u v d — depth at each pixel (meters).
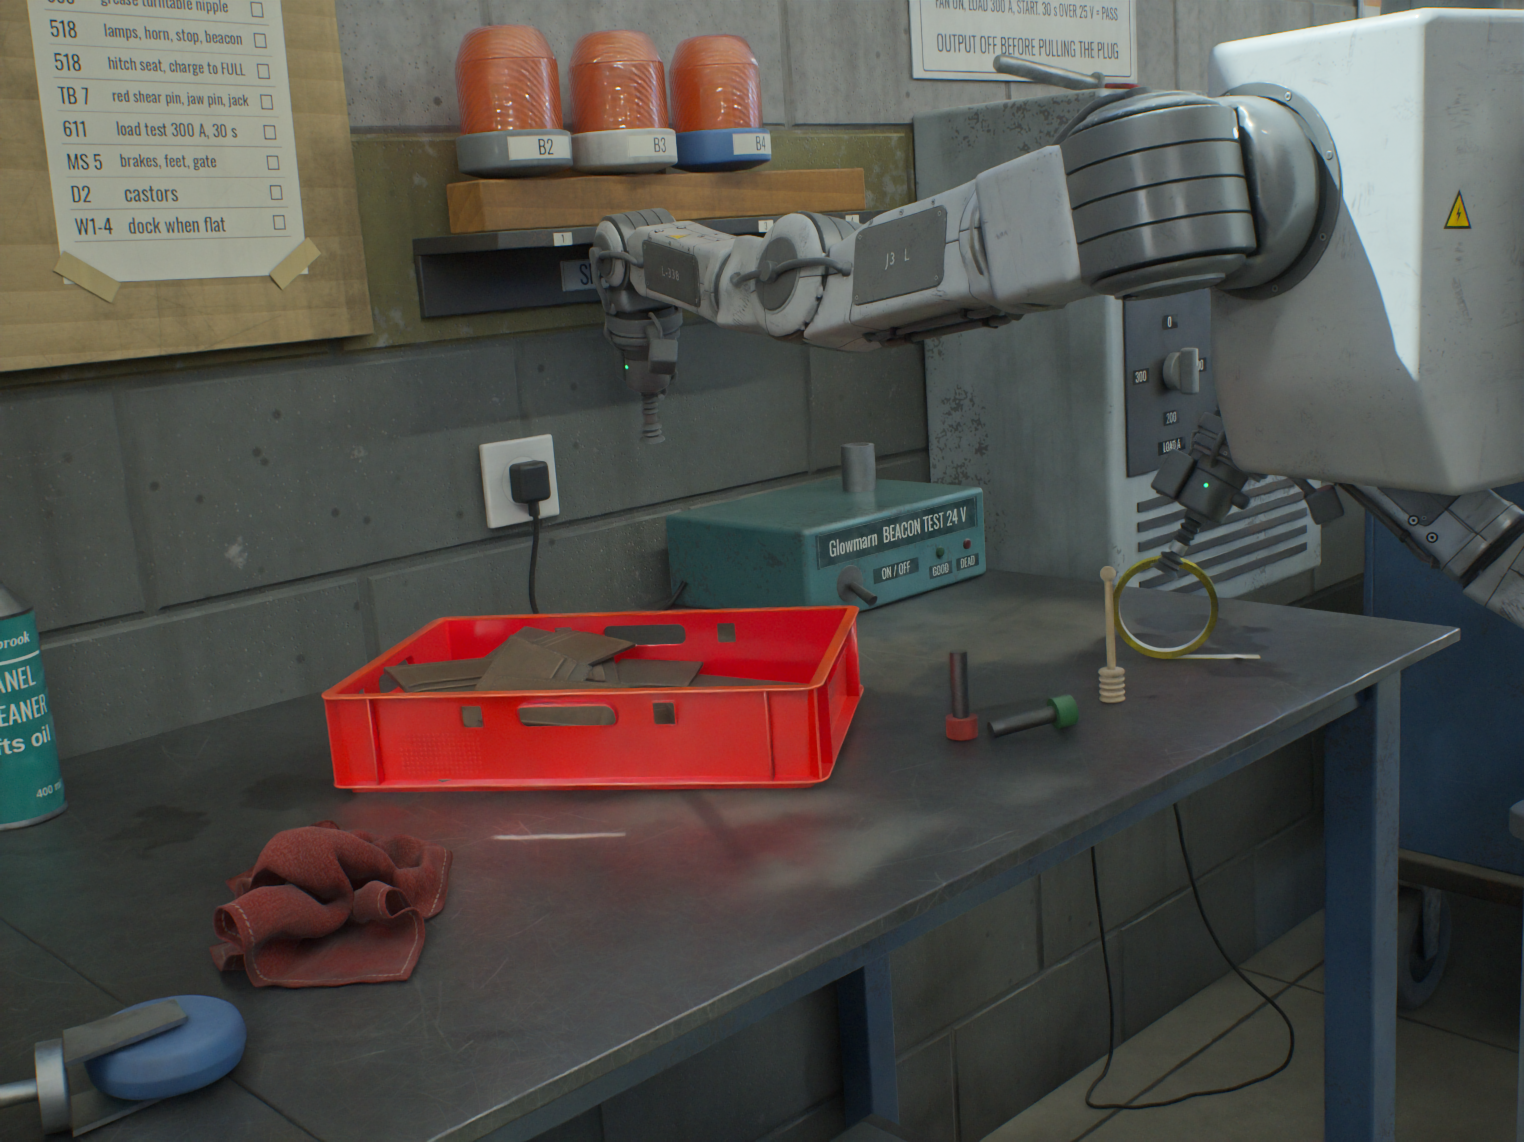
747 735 1.144
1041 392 1.912
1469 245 0.895
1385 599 2.449
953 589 1.731
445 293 1.533
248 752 1.318
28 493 1.298
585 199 1.517
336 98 1.426
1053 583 1.728
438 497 1.566
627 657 1.385
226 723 1.406
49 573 1.316
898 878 0.978
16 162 1.246
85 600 1.339
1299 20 2.598
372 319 1.474
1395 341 0.902
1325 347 0.943
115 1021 0.774
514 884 1.008
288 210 1.405
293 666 1.476
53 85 1.259
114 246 1.304
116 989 0.897
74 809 1.206
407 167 1.506
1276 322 0.970
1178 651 1.408
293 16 1.391
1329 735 1.474
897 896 0.952
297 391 1.452
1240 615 1.544
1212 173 0.882
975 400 1.985
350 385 1.488
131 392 1.348
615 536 1.723
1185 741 1.192
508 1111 0.753
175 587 1.391
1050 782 1.125
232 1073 0.795
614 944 0.913
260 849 1.098
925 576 1.714
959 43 2.020
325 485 1.481
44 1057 0.739
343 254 1.446
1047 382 1.903
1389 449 0.941
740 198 1.653
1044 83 2.156
